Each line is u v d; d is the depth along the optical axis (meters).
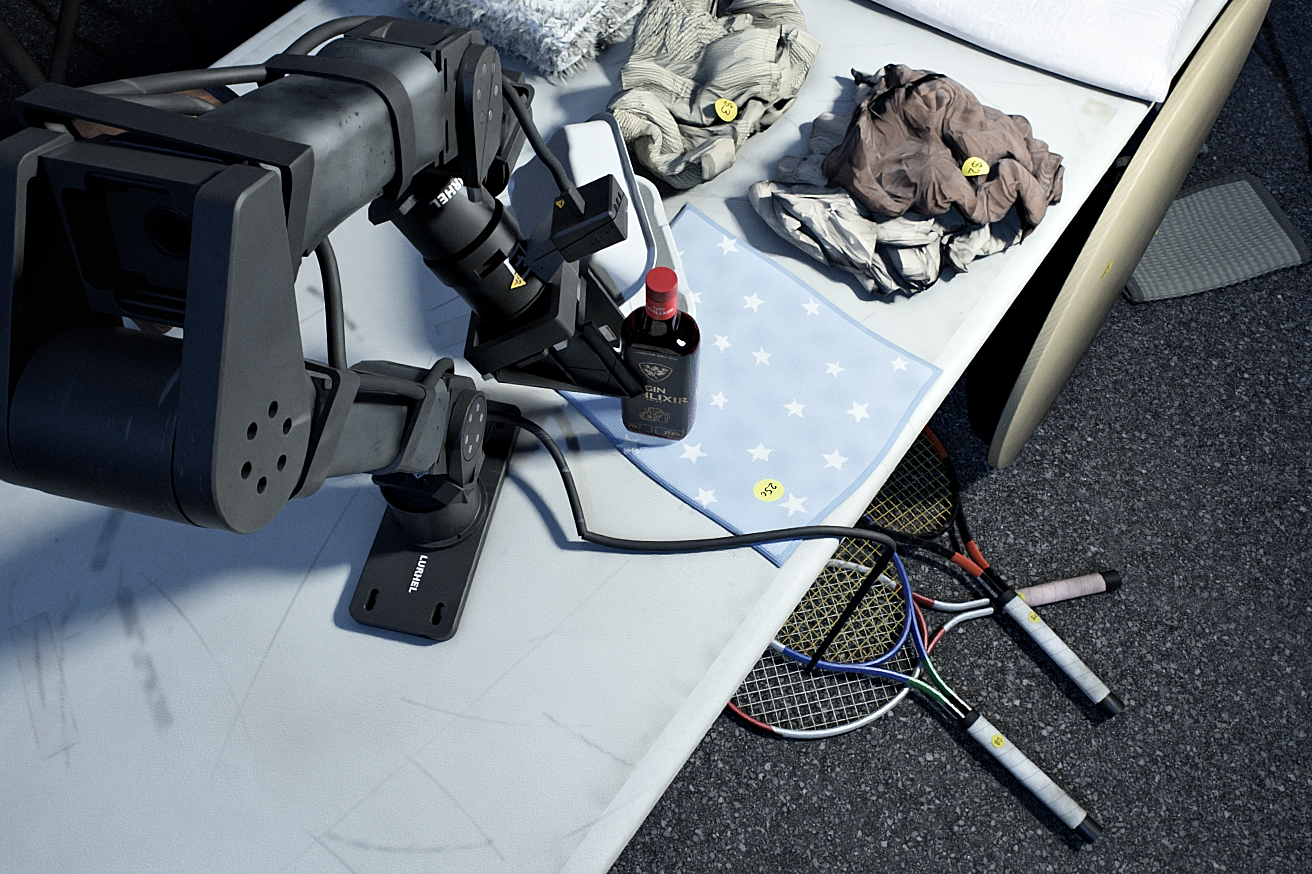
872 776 1.290
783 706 1.334
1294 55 1.995
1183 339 1.642
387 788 0.586
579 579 0.652
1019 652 1.374
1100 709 1.300
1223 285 1.691
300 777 0.588
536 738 0.601
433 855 0.567
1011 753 1.258
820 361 0.739
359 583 0.638
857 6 0.944
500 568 0.655
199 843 0.570
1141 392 1.590
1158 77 0.868
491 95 0.489
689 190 0.824
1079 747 1.311
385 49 0.427
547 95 0.879
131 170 0.284
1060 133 0.861
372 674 0.619
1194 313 1.669
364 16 0.471
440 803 0.582
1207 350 1.632
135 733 0.600
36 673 0.618
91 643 0.628
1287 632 1.392
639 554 0.661
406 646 0.628
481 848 0.570
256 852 0.567
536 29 0.841
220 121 0.336
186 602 0.642
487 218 0.542
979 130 0.804
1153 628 1.393
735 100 0.830
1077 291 1.017
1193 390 1.592
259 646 0.628
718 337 0.749
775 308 0.763
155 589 0.646
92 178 0.288
